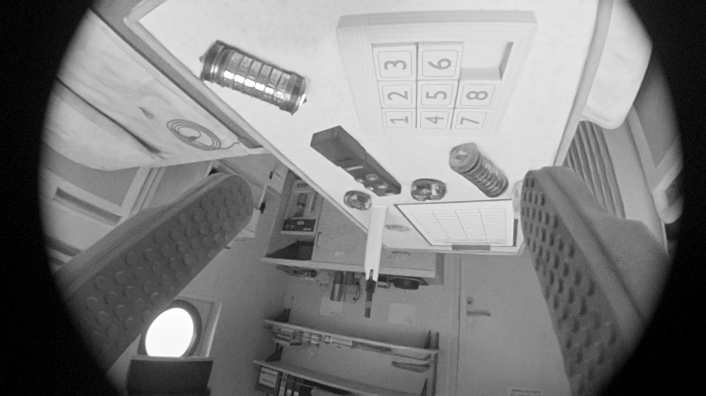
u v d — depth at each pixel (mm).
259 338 2225
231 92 322
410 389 1861
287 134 388
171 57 272
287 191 2653
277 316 2452
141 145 1013
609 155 761
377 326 2153
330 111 330
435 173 429
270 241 2405
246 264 2166
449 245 778
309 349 2259
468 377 1767
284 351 2327
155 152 1155
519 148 341
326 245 2141
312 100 317
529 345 1718
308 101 319
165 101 809
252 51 263
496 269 2021
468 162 332
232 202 91
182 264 72
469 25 192
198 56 275
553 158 348
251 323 2161
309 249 2708
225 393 1845
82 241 1161
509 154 356
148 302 61
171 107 835
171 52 272
